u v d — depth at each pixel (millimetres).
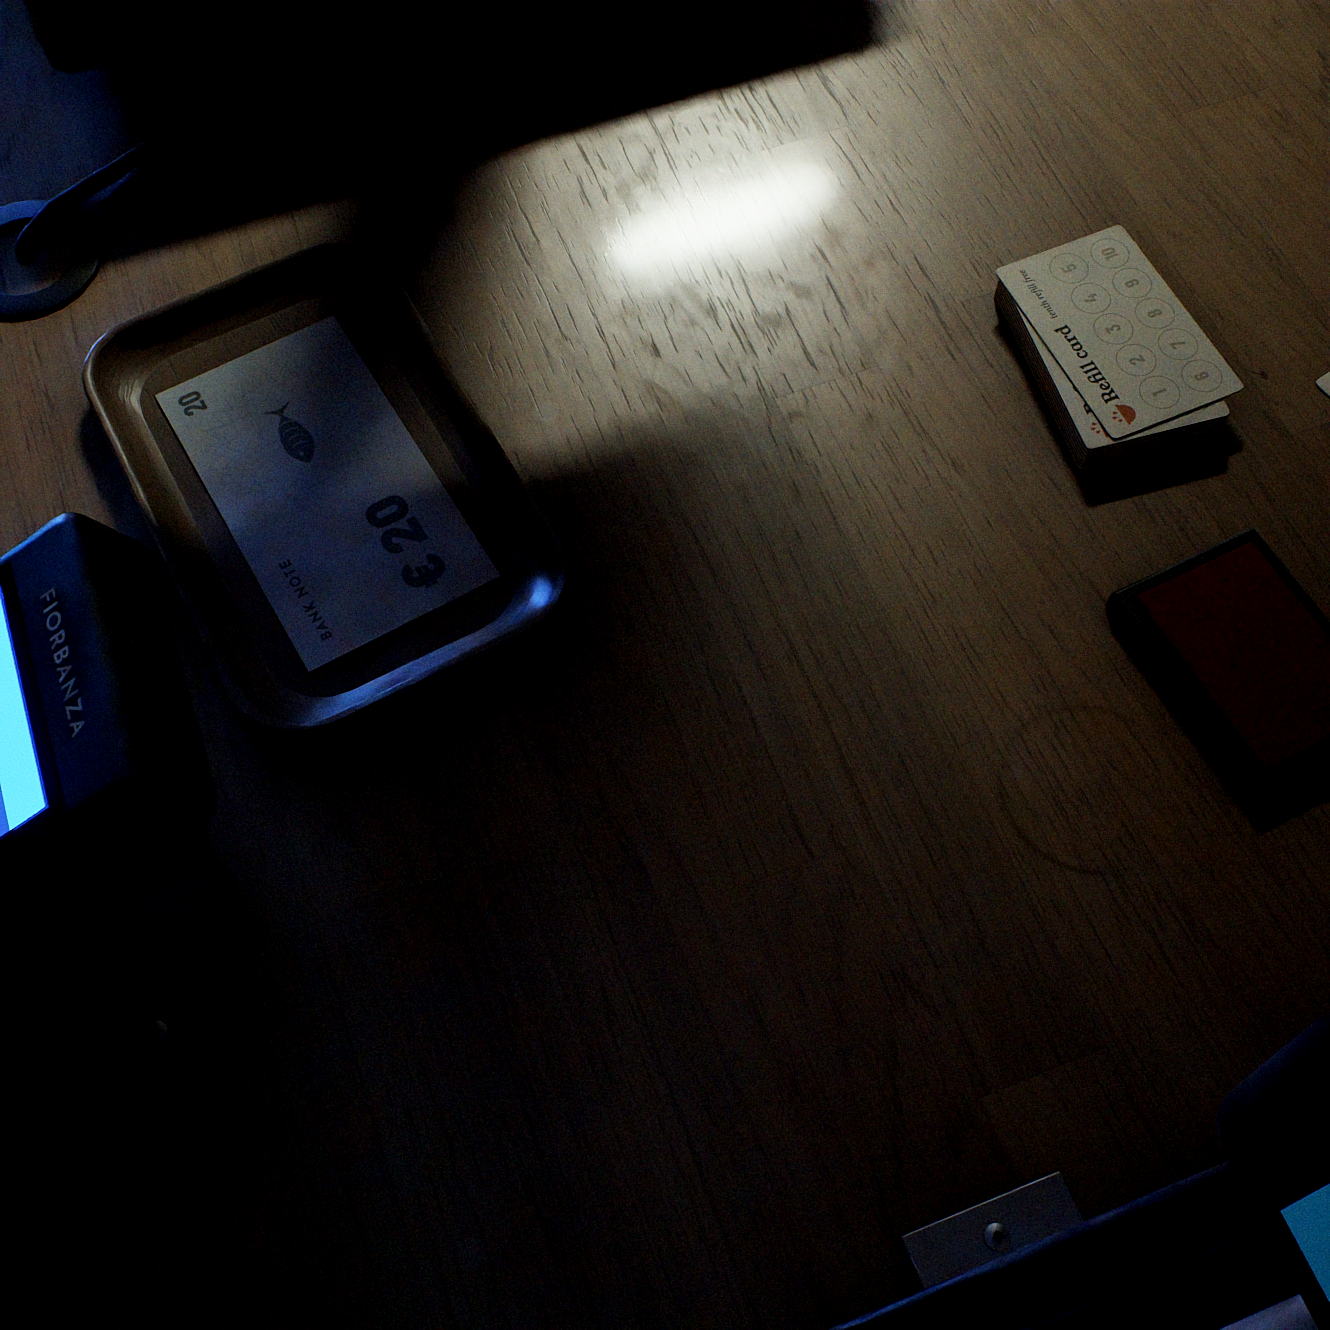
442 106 662
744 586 553
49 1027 474
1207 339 583
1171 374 576
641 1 690
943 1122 468
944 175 642
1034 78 667
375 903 500
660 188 640
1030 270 599
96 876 365
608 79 668
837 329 606
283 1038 481
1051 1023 481
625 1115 469
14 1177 462
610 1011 484
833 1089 473
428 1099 472
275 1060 477
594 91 665
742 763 522
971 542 561
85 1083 468
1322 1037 160
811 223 630
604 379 595
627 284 617
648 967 490
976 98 662
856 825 512
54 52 643
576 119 658
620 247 625
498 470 560
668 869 505
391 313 599
